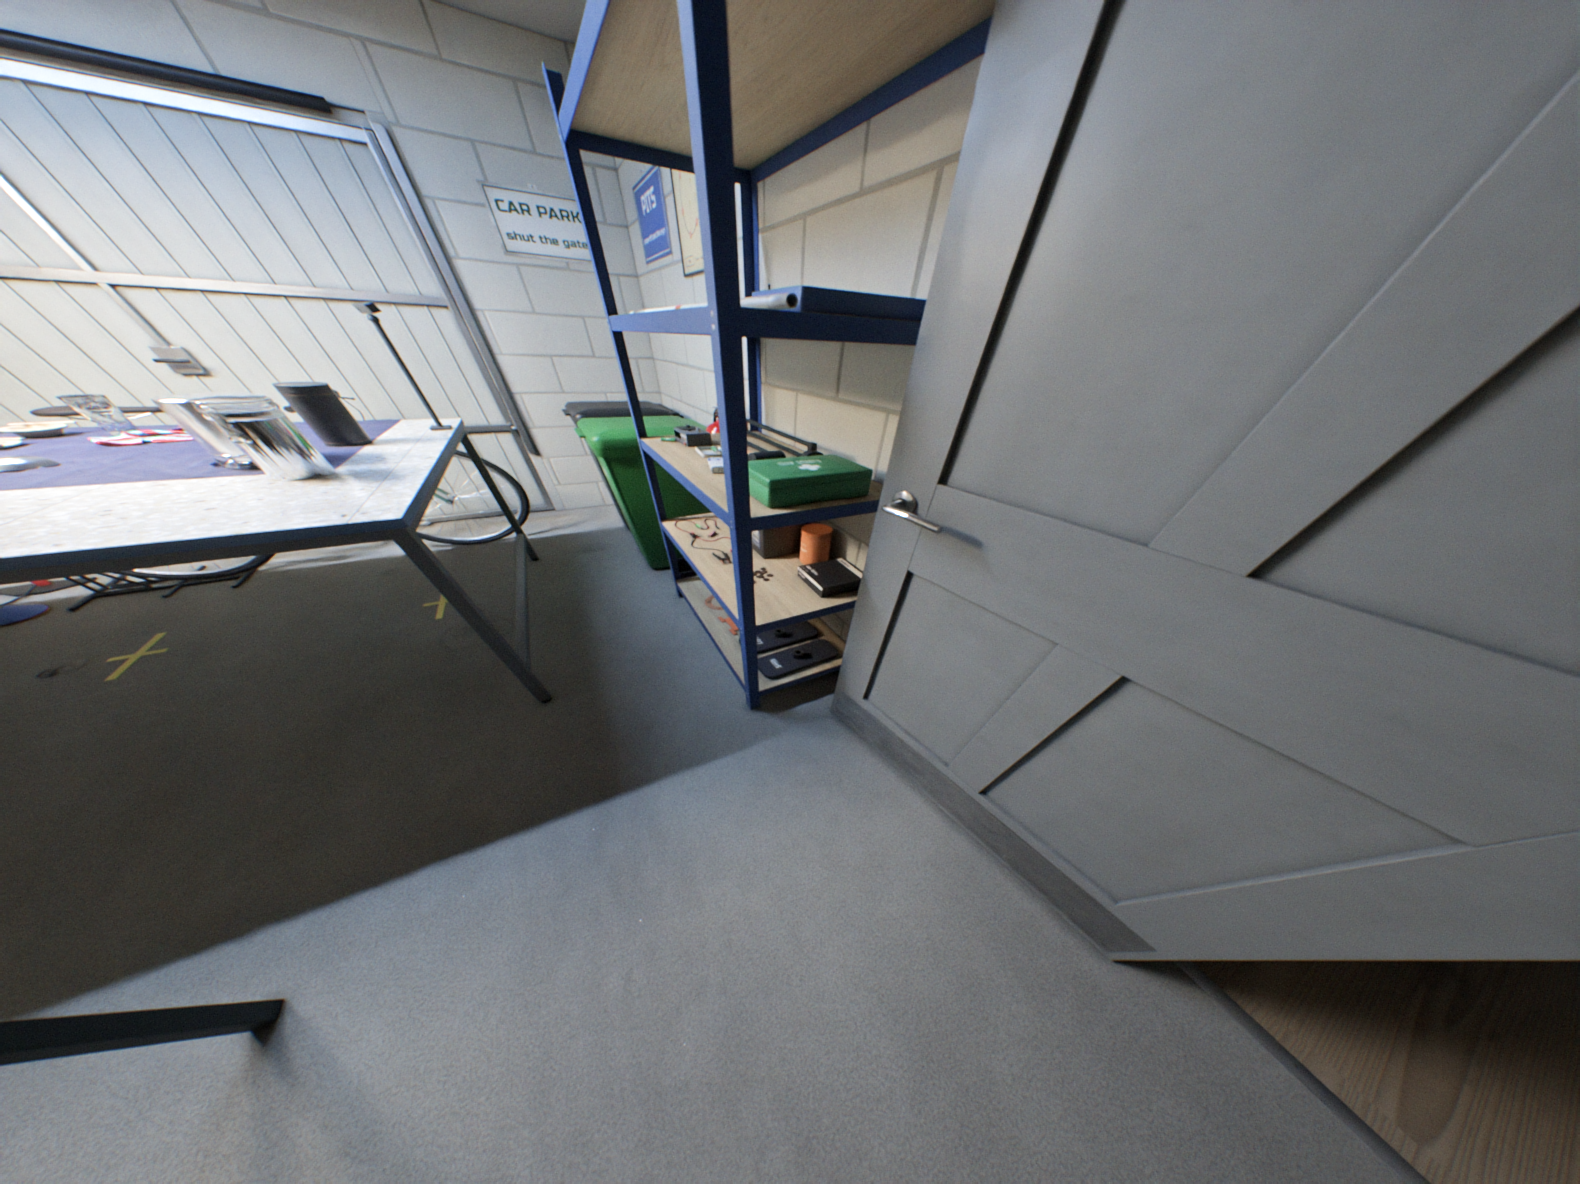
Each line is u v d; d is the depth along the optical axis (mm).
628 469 1669
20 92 1234
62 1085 651
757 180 1023
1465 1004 809
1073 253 405
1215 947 629
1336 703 397
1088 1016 771
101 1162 594
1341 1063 733
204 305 1636
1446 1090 711
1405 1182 629
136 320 1580
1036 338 461
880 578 854
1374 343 294
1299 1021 778
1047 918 902
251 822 999
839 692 1261
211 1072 669
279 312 1728
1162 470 427
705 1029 735
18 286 1442
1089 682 591
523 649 1311
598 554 2276
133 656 1455
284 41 1333
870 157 740
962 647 775
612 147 908
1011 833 902
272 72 1359
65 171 1342
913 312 688
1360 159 274
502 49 1512
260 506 810
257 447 879
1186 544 431
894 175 714
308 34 1342
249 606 1734
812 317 587
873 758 1231
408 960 796
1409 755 375
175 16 1238
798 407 1248
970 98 575
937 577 728
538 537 2427
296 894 879
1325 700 402
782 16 535
